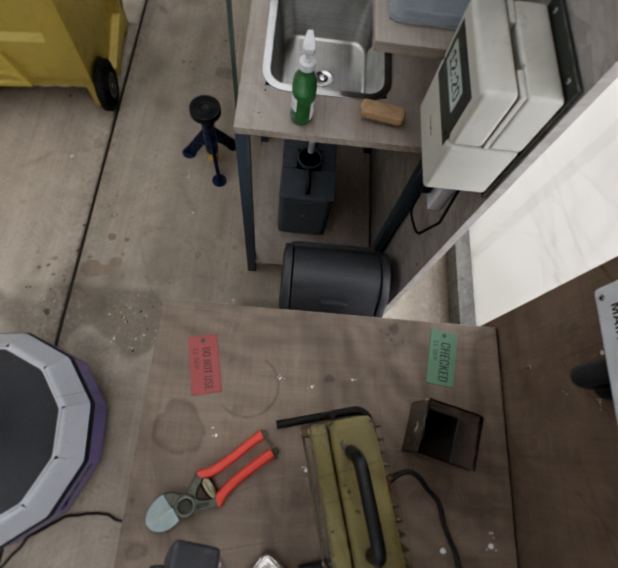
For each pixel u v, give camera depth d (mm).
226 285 1631
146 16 2046
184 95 1910
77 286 1580
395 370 685
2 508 1113
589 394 507
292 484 617
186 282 1621
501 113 543
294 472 623
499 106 532
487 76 523
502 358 705
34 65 1573
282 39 1102
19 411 1193
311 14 1095
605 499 470
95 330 1533
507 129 569
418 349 700
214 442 627
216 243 1685
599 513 476
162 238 1673
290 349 682
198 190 1757
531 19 563
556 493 548
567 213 1118
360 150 1773
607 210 980
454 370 692
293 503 609
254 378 662
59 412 1201
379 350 694
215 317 689
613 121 986
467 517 622
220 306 696
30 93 1845
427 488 575
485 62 530
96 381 1475
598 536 475
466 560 603
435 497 585
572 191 1106
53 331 1519
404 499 623
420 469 639
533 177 1289
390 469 635
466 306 1577
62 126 1803
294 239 1611
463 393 682
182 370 657
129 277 1609
